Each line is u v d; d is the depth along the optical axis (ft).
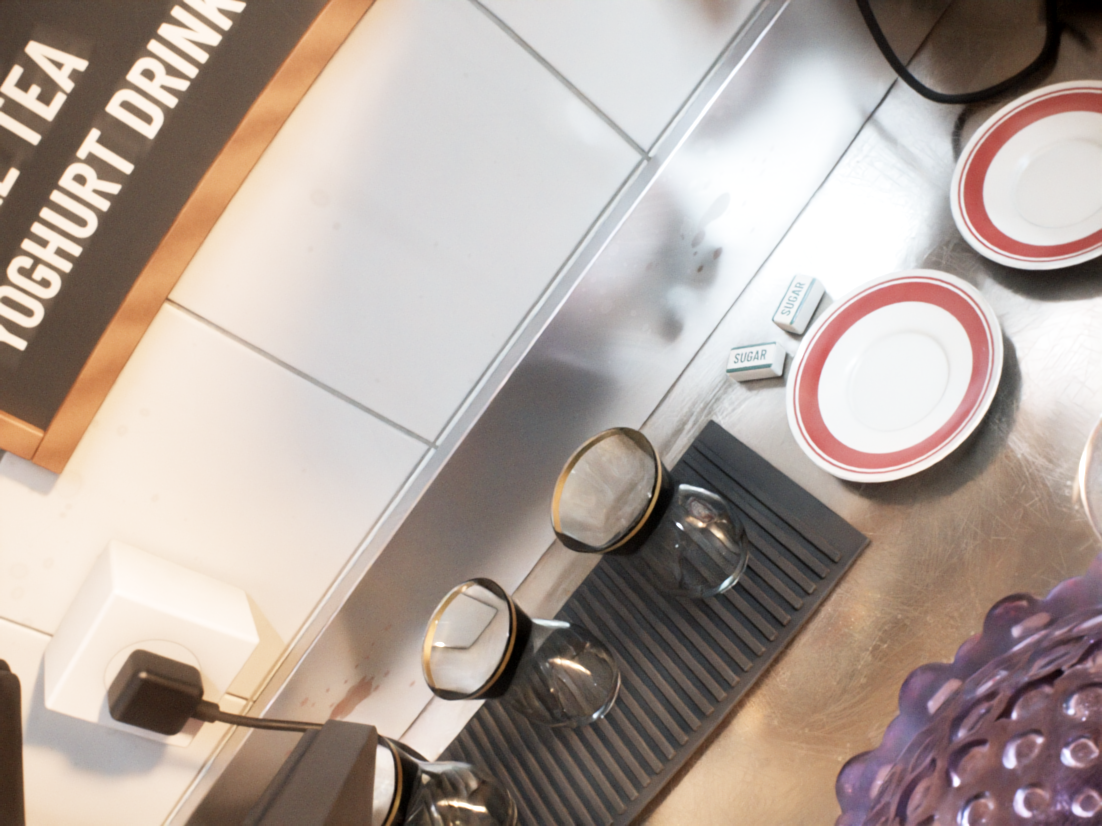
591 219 1.590
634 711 1.442
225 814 1.748
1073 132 1.304
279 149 1.302
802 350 1.501
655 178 1.541
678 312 1.690
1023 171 1.361
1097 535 0.975
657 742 1.382
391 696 1.799
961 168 1.413
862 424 1.387
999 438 1.227
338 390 1.520
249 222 1.330
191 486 1.473
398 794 1.291
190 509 1.490
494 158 1.460
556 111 1.470
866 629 1.251
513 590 1.815
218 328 1.387
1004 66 1.493
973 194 1.386
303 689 1.692
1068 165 1.301
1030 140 1.356
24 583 1.405
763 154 1.617
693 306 1.699
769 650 1.335
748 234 1.682
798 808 1.194
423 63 1.339
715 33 1.529
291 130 1.297
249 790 1.747
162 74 1.142
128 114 1.145
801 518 1.406
